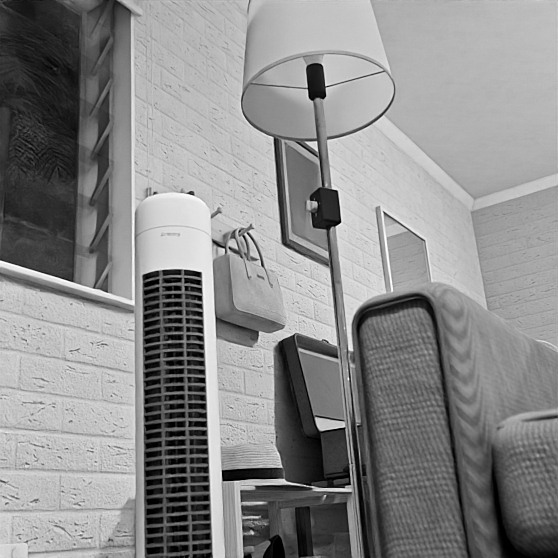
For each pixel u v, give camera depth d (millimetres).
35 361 1672
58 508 1629
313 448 2574
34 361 1670
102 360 1843
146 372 1136
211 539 1064
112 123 2185
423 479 732
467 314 784
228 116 2642
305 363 2595
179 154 2336
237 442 2222
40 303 1724
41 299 1730
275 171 2834
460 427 731
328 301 2940
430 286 792
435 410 742
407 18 3132
